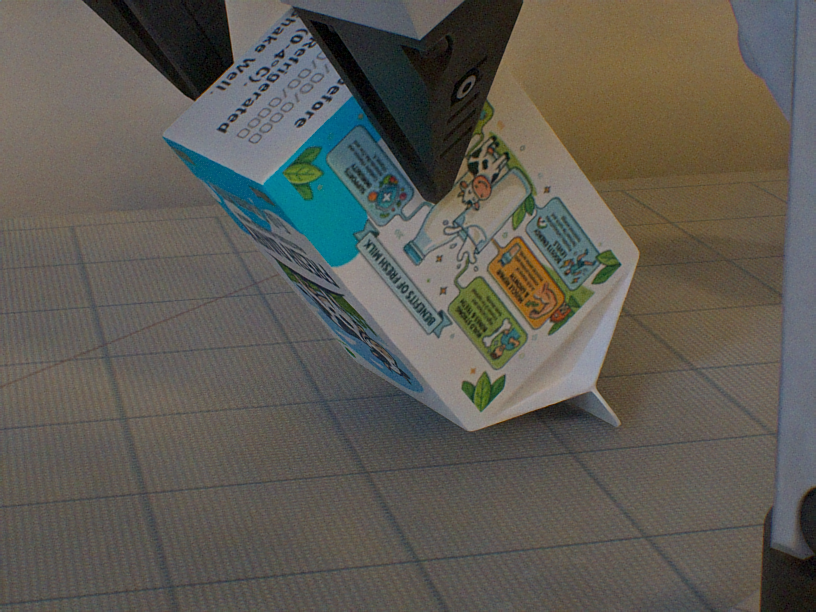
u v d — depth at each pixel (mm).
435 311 430
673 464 443
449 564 391
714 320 552
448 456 450
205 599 376
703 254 622
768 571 189
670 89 768
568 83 758
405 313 426
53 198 724
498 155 427
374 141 412
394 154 408
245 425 472
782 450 180
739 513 415
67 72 713
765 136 783
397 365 446
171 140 447
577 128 764
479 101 395
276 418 476
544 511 417
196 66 461
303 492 429
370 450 454
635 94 766
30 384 504
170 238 650
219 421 475
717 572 386
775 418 472
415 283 425
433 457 449
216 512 419
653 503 421
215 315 562
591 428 467
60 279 602
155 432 468
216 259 623
